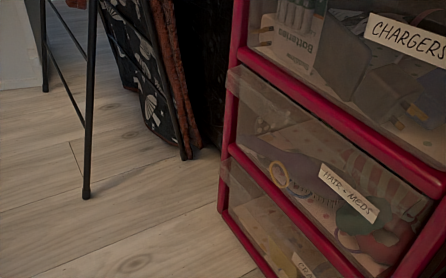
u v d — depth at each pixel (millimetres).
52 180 831
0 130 971
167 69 733
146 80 940
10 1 1018
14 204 765
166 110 885
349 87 385
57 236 707
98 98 1143
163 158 924
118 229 731
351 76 378
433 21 484
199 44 788
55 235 708
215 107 804
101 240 706
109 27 1133
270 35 506
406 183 504
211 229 748
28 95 1127
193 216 773
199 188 844
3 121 1006
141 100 1030
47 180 830
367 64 357
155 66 812
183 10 812
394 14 427
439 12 485
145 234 725
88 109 669
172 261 679
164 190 830
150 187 835
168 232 734
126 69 1125
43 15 1018
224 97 754
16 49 1100
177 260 682
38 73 1150
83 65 1326
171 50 702
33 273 639
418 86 348
